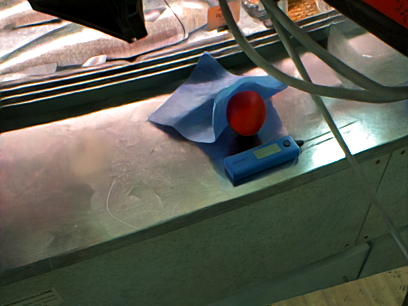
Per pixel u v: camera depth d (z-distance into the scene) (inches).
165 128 27.99
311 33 32.14
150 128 27.92
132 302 30.71
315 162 27.21
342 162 27.63
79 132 27.42
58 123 27.66
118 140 27.30
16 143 26.71
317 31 32.25
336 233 36.00
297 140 27.22
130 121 28.10
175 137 27.68
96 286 27.47
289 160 27.21
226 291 35.58
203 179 26.19
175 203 25.24
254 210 28.28
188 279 31.49
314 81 30.65
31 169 25.86
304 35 12.69
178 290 32.11
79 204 24.87
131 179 25.92
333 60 12.00
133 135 27.57
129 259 26.70
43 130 27.32
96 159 26.44
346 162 27.83
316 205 31.16
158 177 26.10
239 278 34.77
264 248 32.72
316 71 31.12
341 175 29.58
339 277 42.74
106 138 27.32
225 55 30.43
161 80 29.73
